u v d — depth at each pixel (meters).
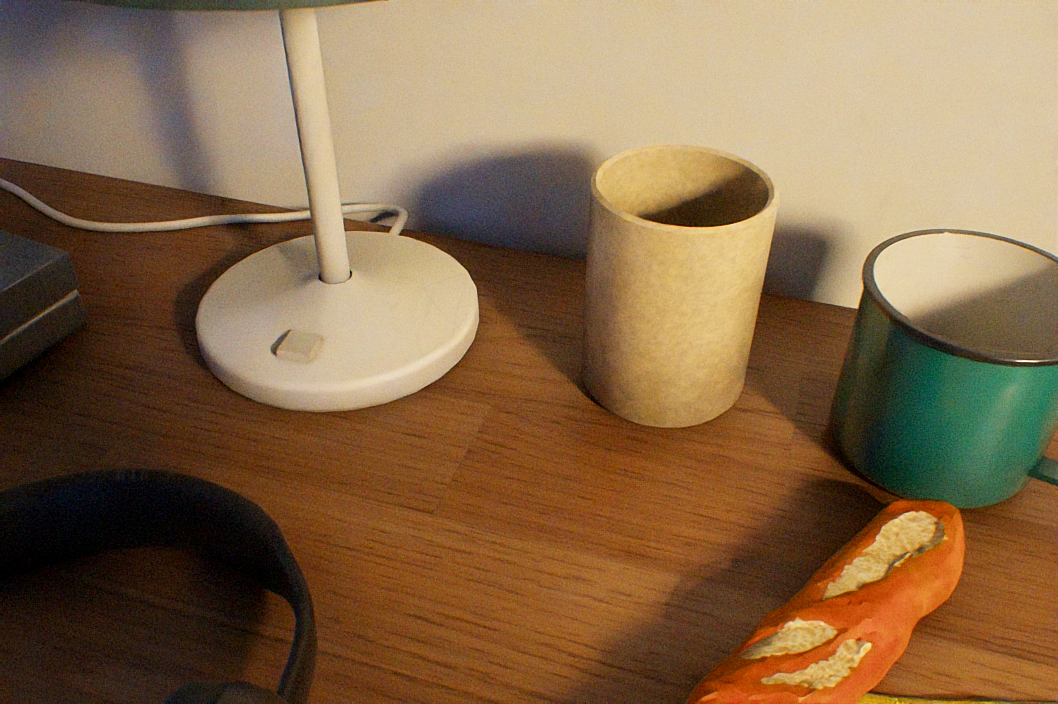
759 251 0.374
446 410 0.424
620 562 0.358
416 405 0.427
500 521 0.373
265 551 0.320
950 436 0.355
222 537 0.338
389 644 0.328
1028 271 0.389
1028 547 0.368
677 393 0.403
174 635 0.329
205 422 0.415
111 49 0.554
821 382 0.445
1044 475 0.370
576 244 0.542
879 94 0.442
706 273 0.365
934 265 0.404
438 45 0.492
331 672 0.319
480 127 0.514
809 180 0.478
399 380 0.422
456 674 0.319
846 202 0.479
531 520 0.374
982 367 0.334
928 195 0.465
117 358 0.449
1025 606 0.346
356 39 0.504
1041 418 0.351
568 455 0.403
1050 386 0.339
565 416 0.423
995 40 0.414
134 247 0.526
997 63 0.419
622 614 0.340
